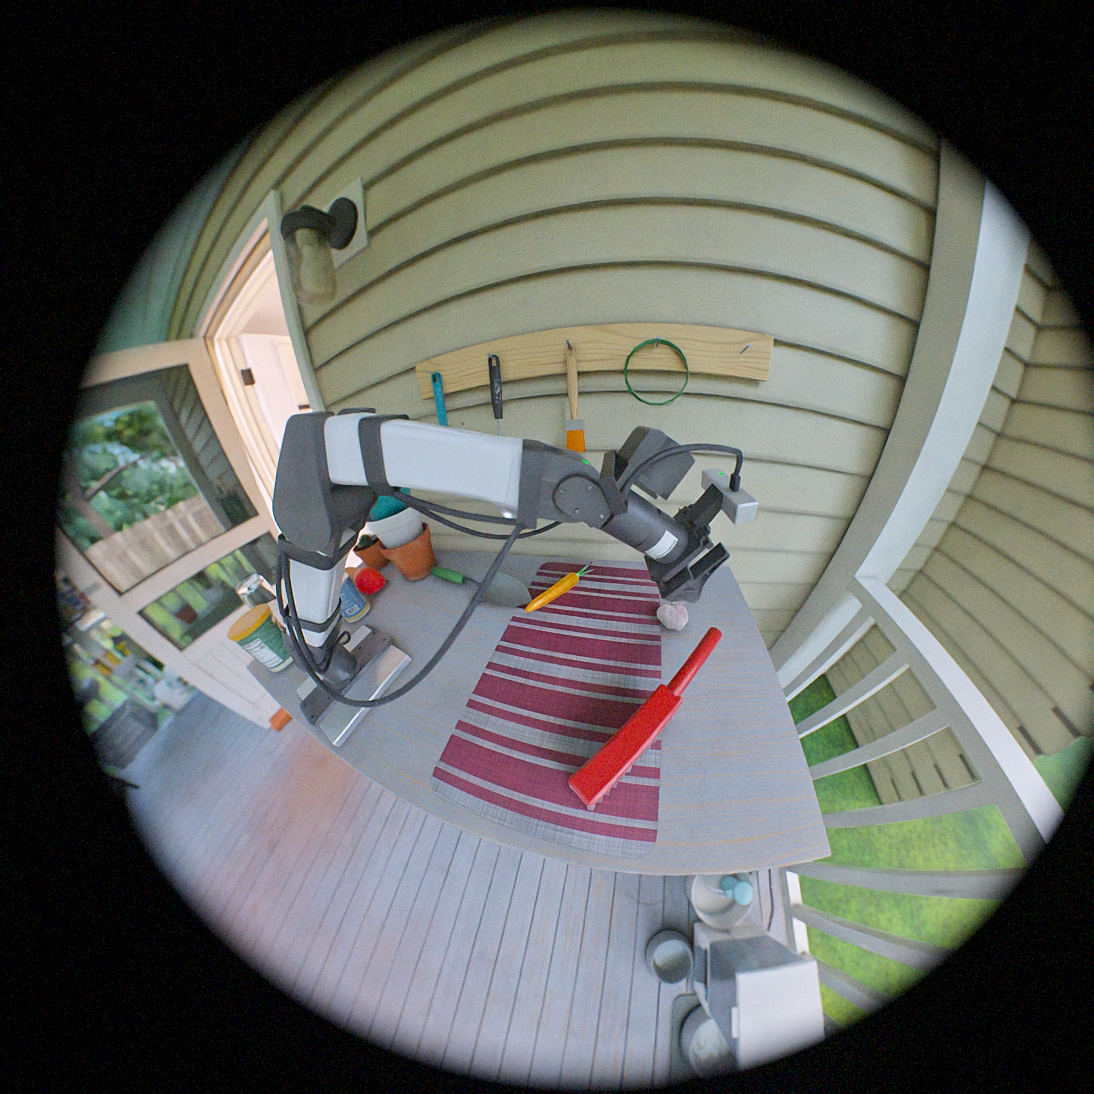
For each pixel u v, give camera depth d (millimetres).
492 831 170
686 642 385
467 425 470
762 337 281
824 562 528
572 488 191
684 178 163
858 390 294
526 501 188
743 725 258
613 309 313
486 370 378
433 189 177
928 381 199
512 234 246
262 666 279
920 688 471
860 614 411
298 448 106
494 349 354
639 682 330
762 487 452
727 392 360
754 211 177
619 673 345
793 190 134
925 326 169
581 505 202
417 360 383
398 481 162
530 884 446
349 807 528
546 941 297
